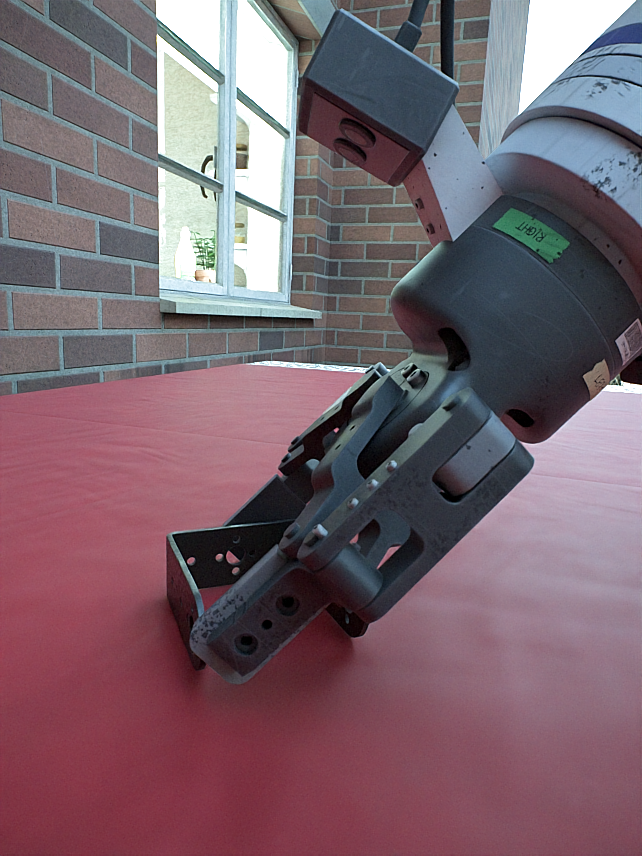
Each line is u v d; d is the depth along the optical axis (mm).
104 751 148
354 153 194
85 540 281
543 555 288
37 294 1026
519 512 353
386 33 2323
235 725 159
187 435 528
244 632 157
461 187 182
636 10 176
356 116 170
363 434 174
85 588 233
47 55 994
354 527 136
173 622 211
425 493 138
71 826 126
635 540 314
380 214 2448
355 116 170
